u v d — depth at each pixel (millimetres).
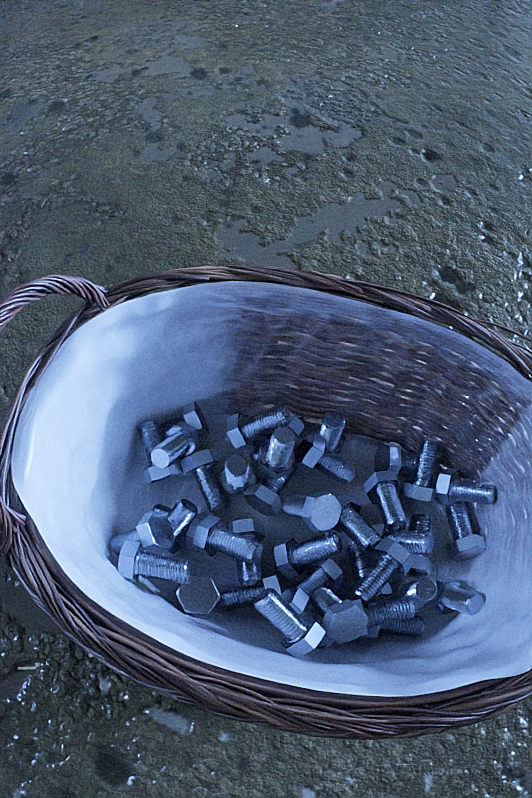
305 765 402
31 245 609
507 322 569
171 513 431
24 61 795
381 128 691
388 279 588
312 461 454
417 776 394
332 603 387
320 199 632
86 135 688
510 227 624
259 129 686
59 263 598
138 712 420
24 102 732
